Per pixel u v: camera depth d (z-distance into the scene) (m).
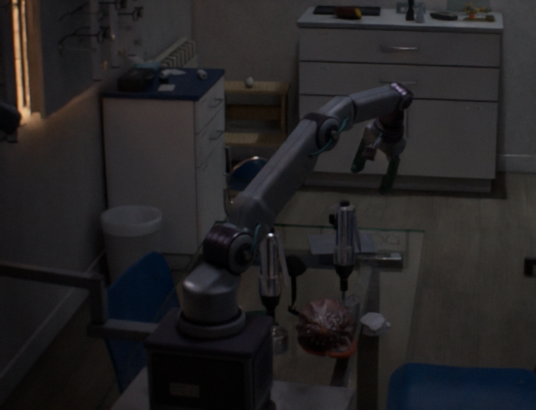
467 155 6.051
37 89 3.992
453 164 6.069
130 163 4.928
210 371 2.122
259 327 2.198
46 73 3.988
